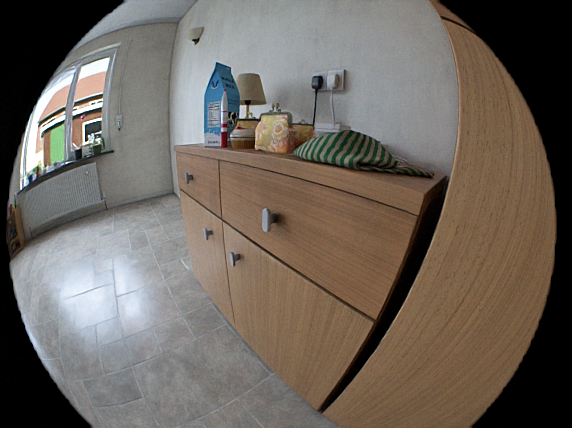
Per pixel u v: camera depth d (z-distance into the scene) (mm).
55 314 575
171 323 819
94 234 1473
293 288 382
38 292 604
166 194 2616
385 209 211
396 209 201
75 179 1552
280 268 397
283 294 415
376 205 218
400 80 440
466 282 151
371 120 561
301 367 452
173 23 1515
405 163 479
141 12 838
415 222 188
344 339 312
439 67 327
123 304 854
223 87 475
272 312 475
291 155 350
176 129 2053
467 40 56
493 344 114
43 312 508
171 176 2594
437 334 183
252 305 554
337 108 635
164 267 1193
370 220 229
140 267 1159
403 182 204
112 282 982
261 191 376
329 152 259
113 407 337
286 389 599
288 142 358
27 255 836
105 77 1405
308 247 322
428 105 410
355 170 242
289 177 312
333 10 455
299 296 375
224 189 490
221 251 616
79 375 364
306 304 365
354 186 227
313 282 342
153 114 2075
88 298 808
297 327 411
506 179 99
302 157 299
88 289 869
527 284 81
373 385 280
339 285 292
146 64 1661
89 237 1413
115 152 1918
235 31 875
